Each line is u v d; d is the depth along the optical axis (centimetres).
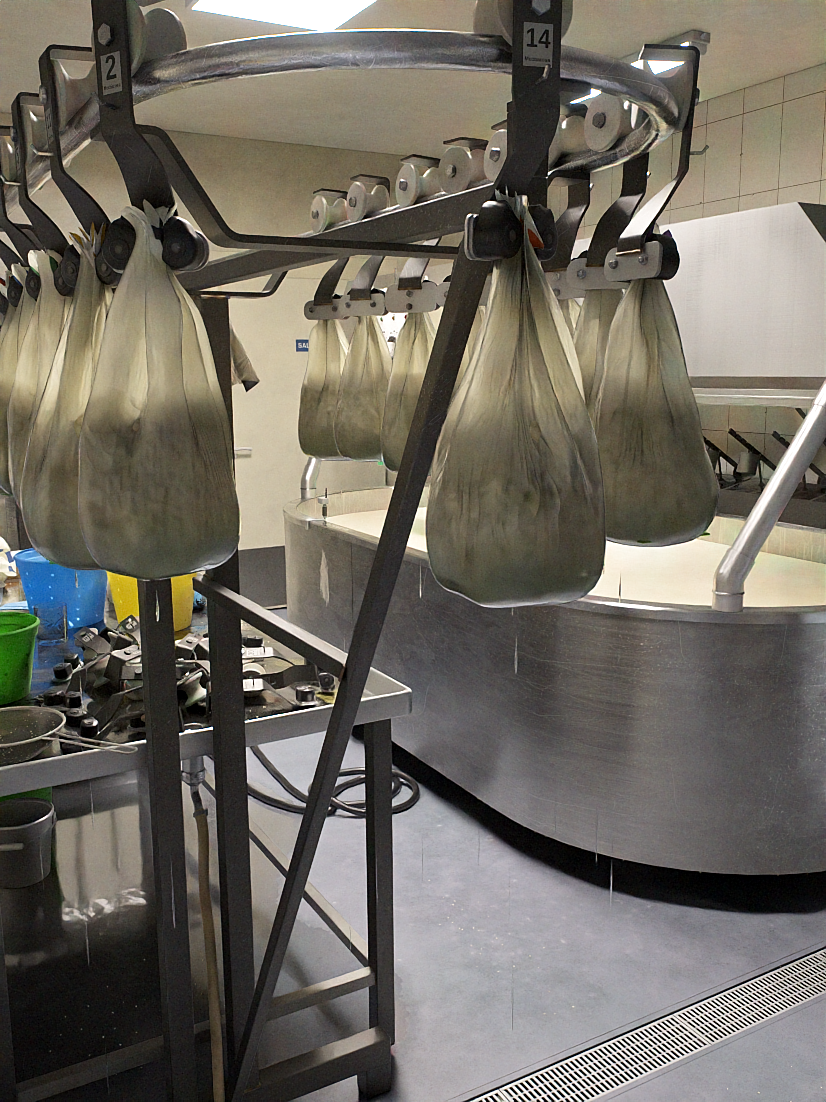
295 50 75.0
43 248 157.7
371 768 214.3
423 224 99.9
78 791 371.2
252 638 251.9
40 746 181.7
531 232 79.6
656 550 422.4
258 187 607.2
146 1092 216.4
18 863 300.1
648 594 341.8
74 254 102.7
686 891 296.9
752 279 281.2
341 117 551.0
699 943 270.2
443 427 83.9
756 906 288.3
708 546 430.6
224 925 193.1
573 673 289.3
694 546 430.9
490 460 78.3
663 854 284.3
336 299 178.2
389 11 387.3
